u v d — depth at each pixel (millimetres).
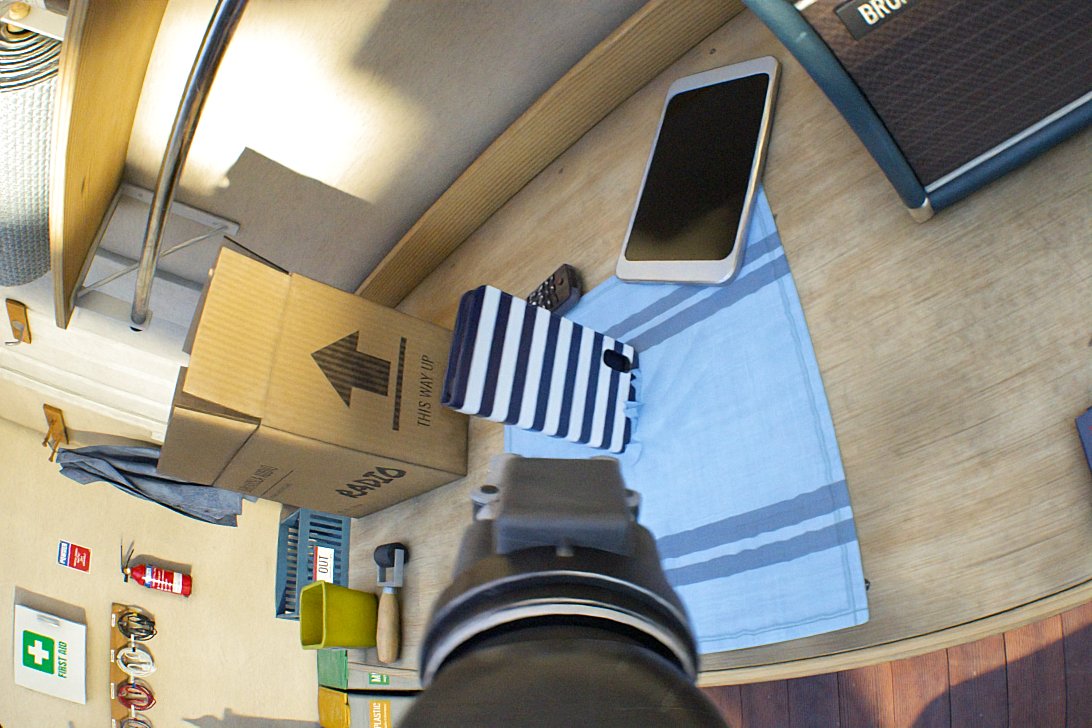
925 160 281
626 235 542
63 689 1190
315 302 599
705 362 442
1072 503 210
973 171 278
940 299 307
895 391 318
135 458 1600
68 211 440
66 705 1231
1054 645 687
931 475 285
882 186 356
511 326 415
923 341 310
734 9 512
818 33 216
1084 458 211
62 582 1441
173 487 1628
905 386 313
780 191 428
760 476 376
